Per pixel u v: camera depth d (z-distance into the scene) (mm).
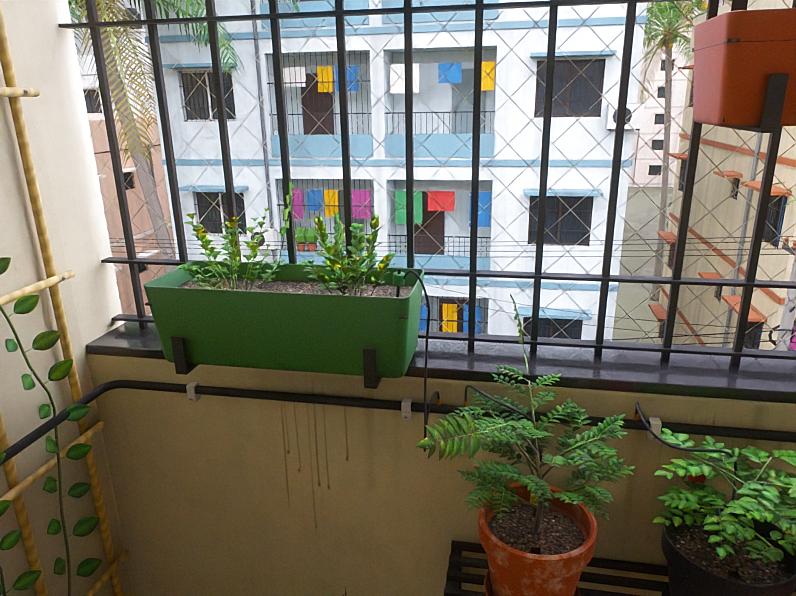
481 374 994
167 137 1066
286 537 1186
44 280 988
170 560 1268
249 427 1119
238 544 1217
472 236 1017
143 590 1313
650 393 949
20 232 974
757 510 750
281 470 1136
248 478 1158
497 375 989
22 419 995
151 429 1166
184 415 1140
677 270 970
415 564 1146
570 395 975
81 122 1098
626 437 980
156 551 1268
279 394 1065
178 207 1108
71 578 1126
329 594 1212
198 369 1100
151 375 1125
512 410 911
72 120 1076
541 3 881
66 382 1090
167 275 1034
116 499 1242
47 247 1004
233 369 1085
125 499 1238
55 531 987
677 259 964
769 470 845
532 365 1011
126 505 1242
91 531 1063
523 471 1036
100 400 1167
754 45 700
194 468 1176
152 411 1151
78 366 1119
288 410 1090
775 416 921
